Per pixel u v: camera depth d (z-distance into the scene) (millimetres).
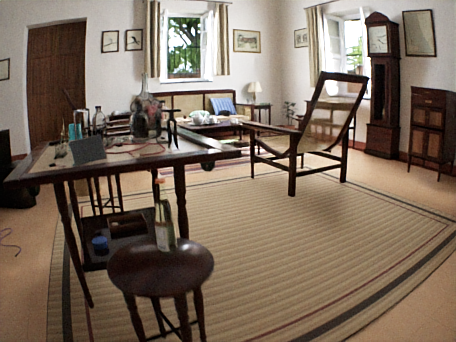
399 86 3646
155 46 4749
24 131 4112
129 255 838
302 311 1167
